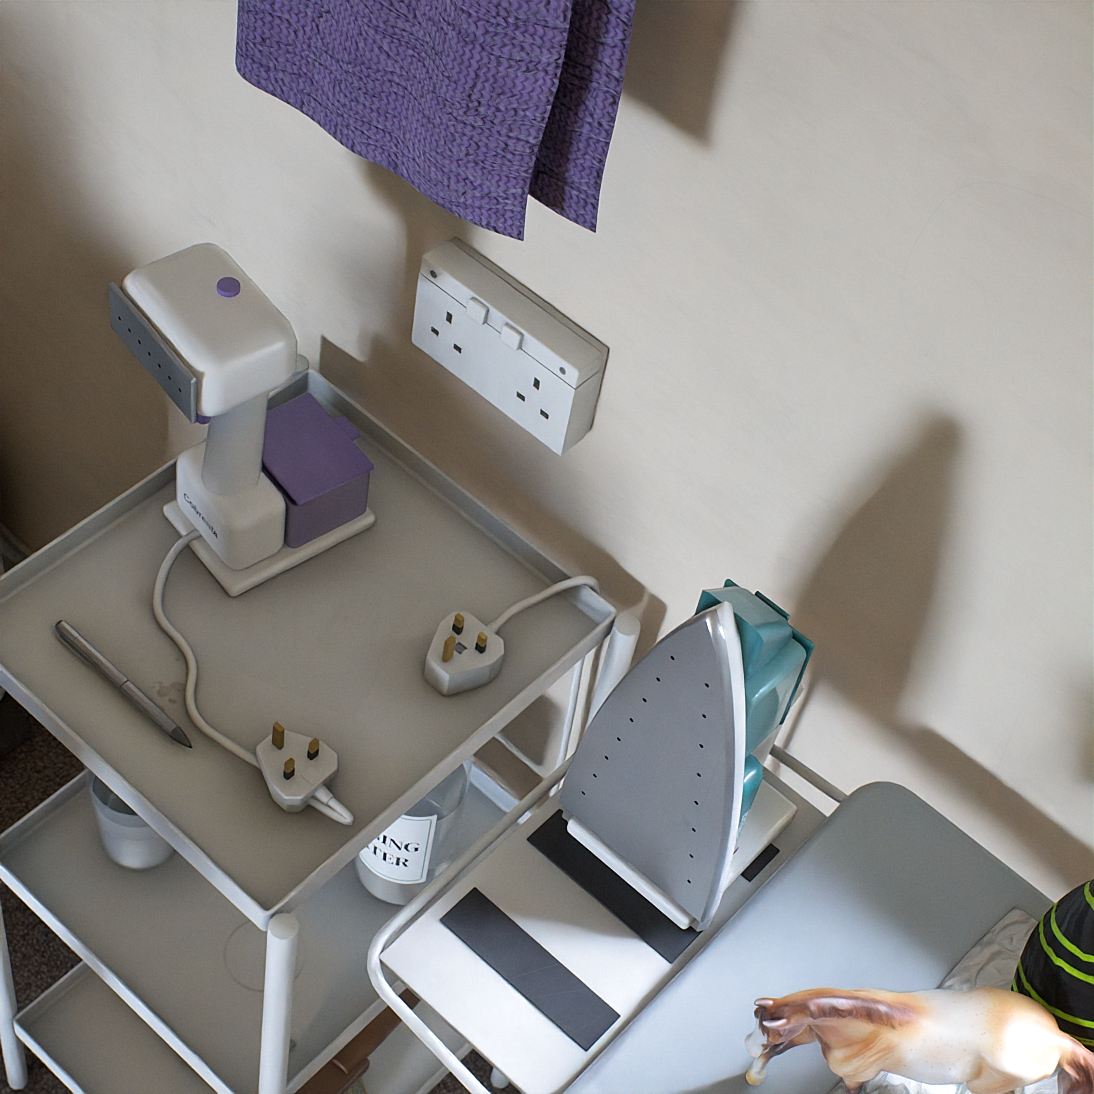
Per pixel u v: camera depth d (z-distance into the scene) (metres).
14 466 2.166
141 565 1.455
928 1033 1.065
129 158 1.651
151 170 1.638
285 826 1.339
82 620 1.418
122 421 1.927
